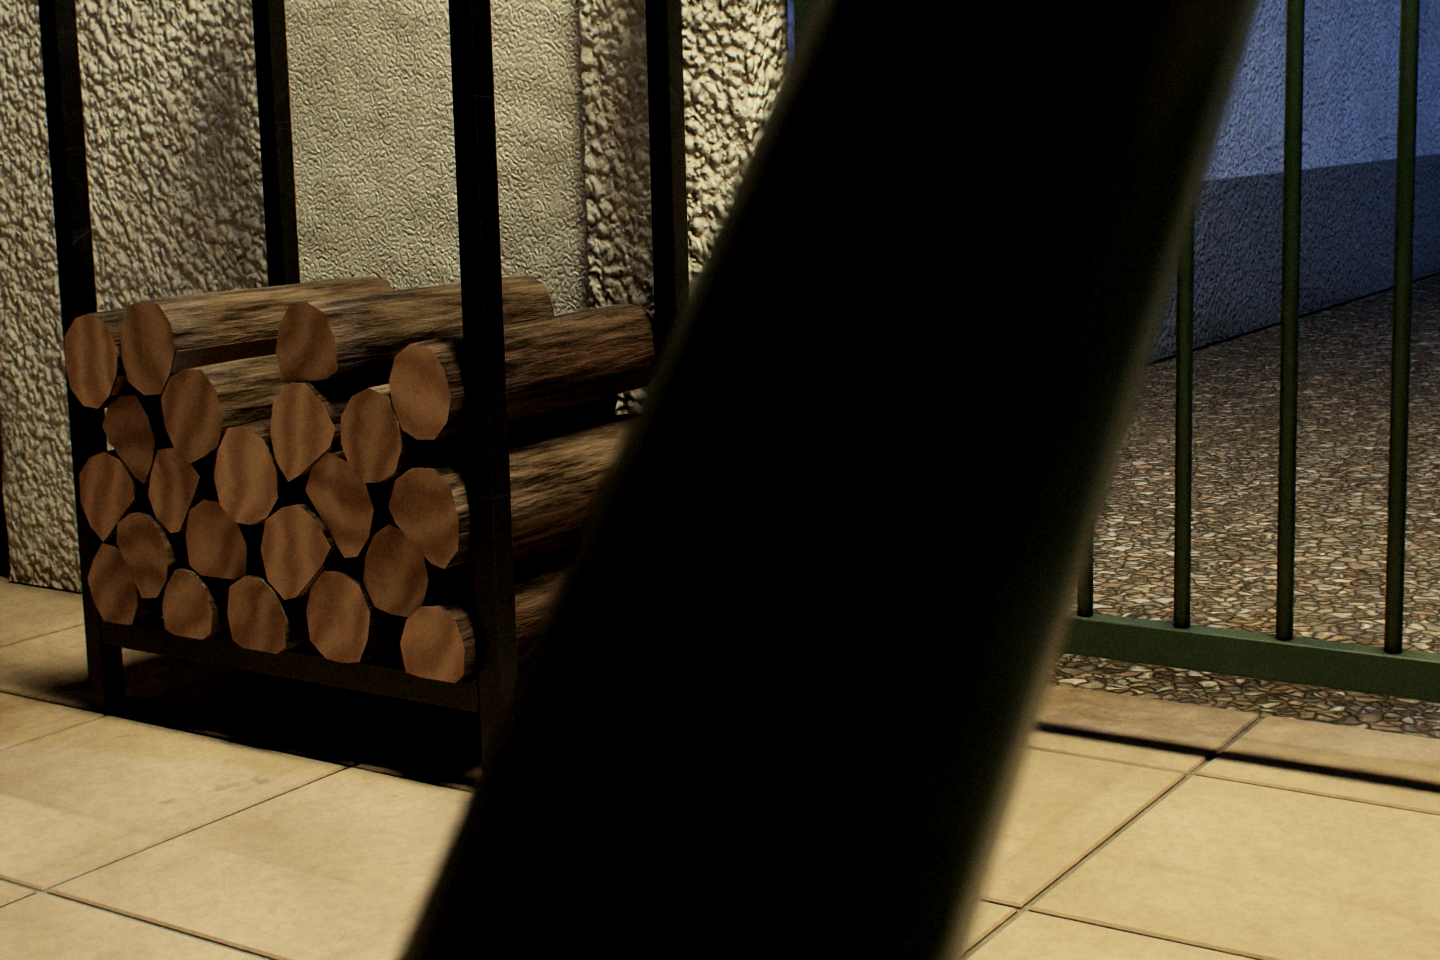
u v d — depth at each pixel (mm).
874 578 80
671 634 79
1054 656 91
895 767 78
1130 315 92
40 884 1520
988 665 82
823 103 93
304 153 2176
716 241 96
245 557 1809
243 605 1810
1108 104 92
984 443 84
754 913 74
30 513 2543
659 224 1847
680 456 84
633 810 75
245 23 2205
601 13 1909
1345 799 1620
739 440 83
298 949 1381
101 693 1973
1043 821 1584
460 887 77
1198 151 99
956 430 83
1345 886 1434
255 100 2212
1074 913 1401
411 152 2087
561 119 1970
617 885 73
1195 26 98
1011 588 84
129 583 1907
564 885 74
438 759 1793
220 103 2245
